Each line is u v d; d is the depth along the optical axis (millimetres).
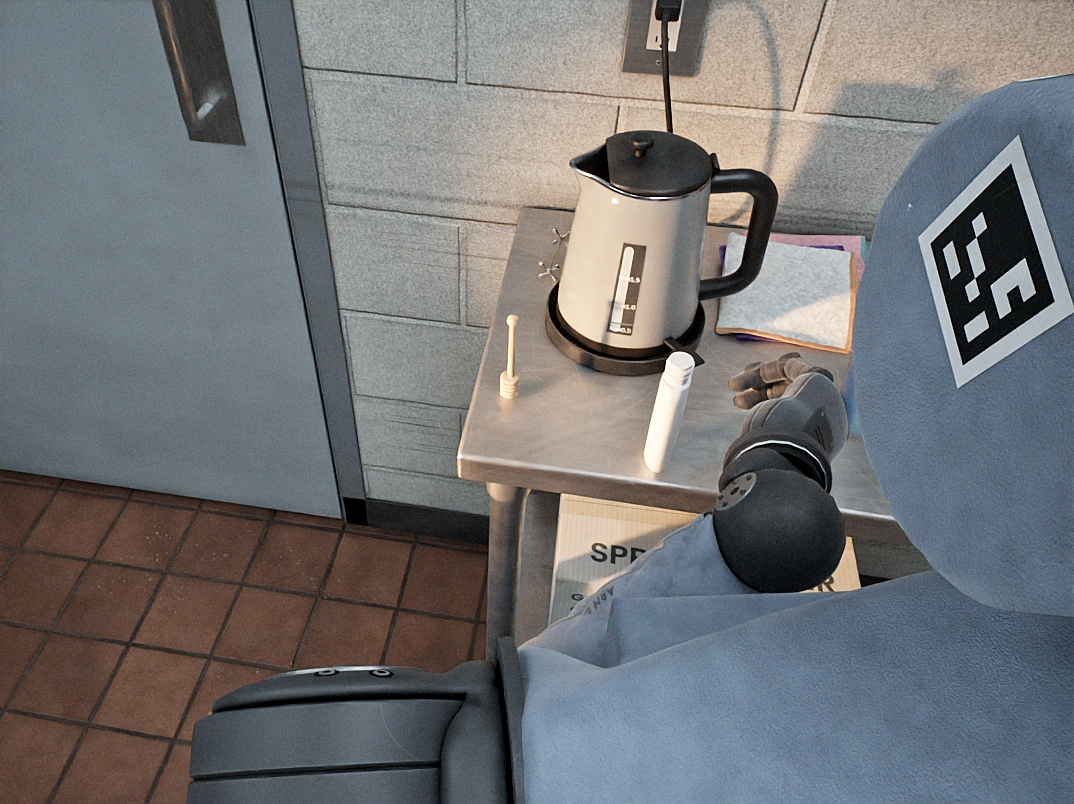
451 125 1134
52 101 1216
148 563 1782
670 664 266
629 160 850
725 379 953
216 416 1663
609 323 923
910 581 286
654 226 843
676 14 943
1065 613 175
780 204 1133
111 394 1670
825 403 610
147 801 1460
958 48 961
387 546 1812
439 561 1787
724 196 1139
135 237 1369
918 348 208
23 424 1794
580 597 1189
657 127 1086
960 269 190
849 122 1041
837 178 1094
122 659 1636
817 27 971
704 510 864
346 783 263
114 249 1396
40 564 1779
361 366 1496
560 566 1178
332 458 1701
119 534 1831
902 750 241
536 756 253
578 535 1213
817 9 957
